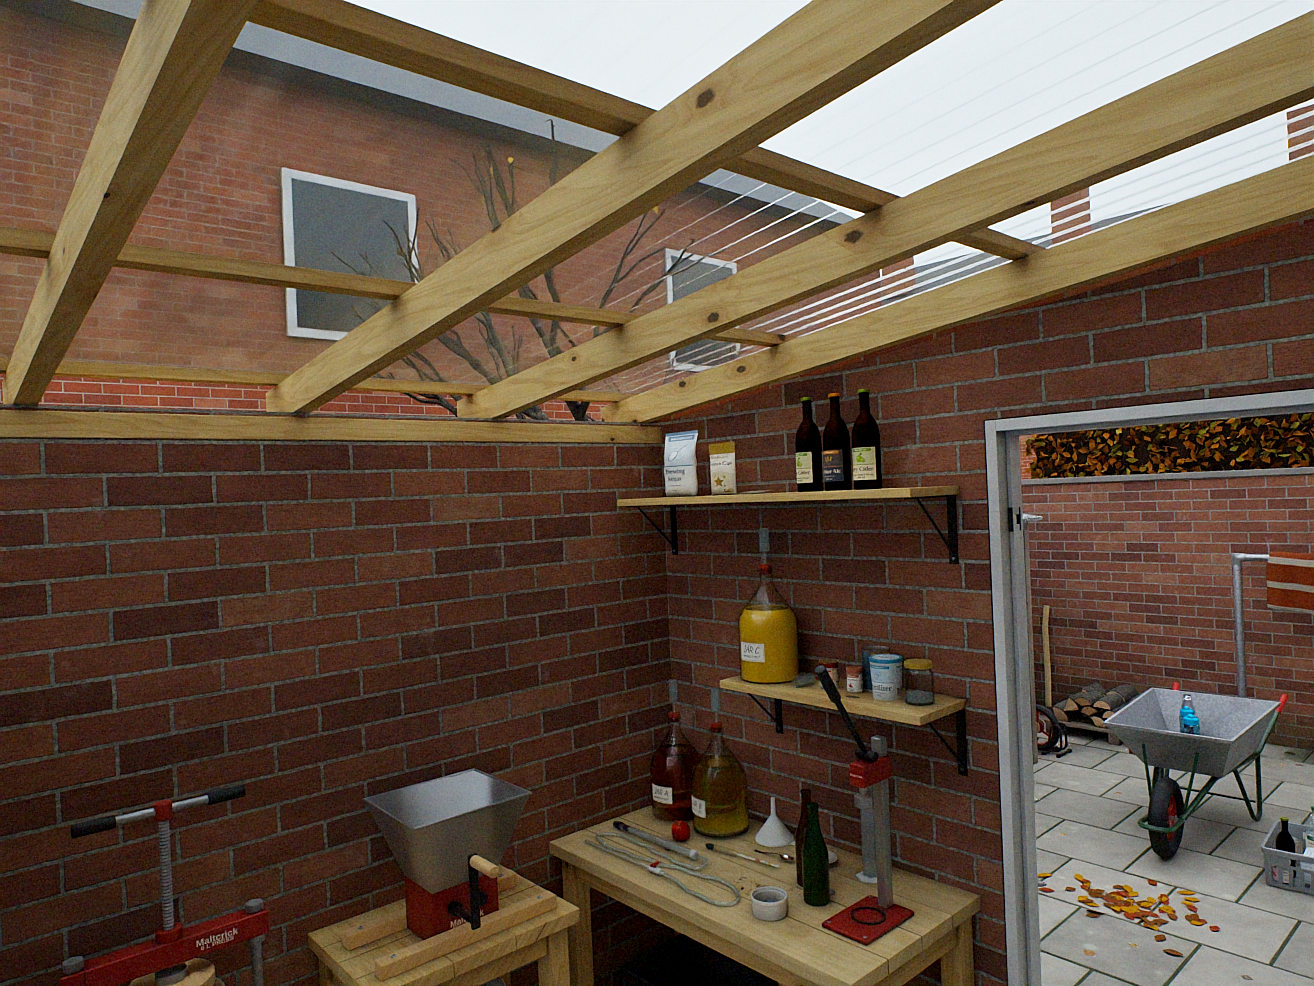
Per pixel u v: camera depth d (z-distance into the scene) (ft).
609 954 9.224
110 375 6.601
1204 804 15.640
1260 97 3.677
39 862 5.949
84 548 6.183
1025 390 6.738
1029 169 4.432
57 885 6.013
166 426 6.552
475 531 8.301
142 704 6.397
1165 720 16.188
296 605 7.164
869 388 7.807
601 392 9.787
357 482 7.541
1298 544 18.380
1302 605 17.309
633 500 9.152
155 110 2.763
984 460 7.010
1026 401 6.735
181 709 6.569
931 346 7.331
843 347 7.612
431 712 7.941
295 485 7.187
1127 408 6.192
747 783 9.092
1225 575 19.420
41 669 5.992
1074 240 6.108
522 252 4.546
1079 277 6.091
